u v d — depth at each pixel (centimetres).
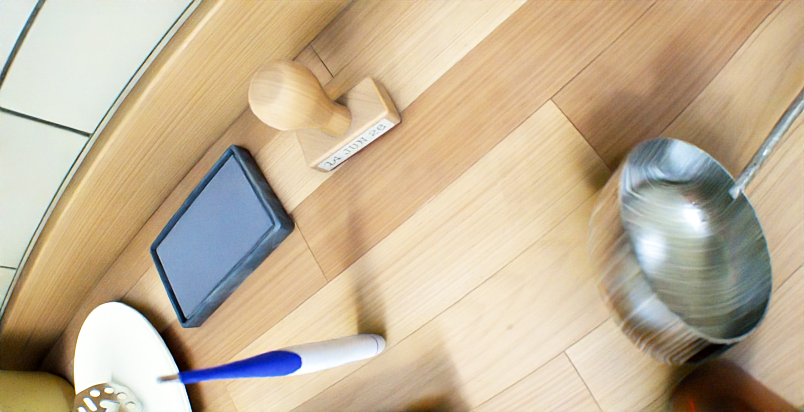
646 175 16.3
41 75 20.6
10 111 21.1
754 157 13.6
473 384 20.1
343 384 23.3
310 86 19.4
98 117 25.1
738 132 15.7
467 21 23.3
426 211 22.7
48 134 23.7
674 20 17.8
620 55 19.1
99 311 32.8
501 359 19.7
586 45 20.0
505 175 21.1
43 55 19.8
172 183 31.5
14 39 17.9
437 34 24.0
